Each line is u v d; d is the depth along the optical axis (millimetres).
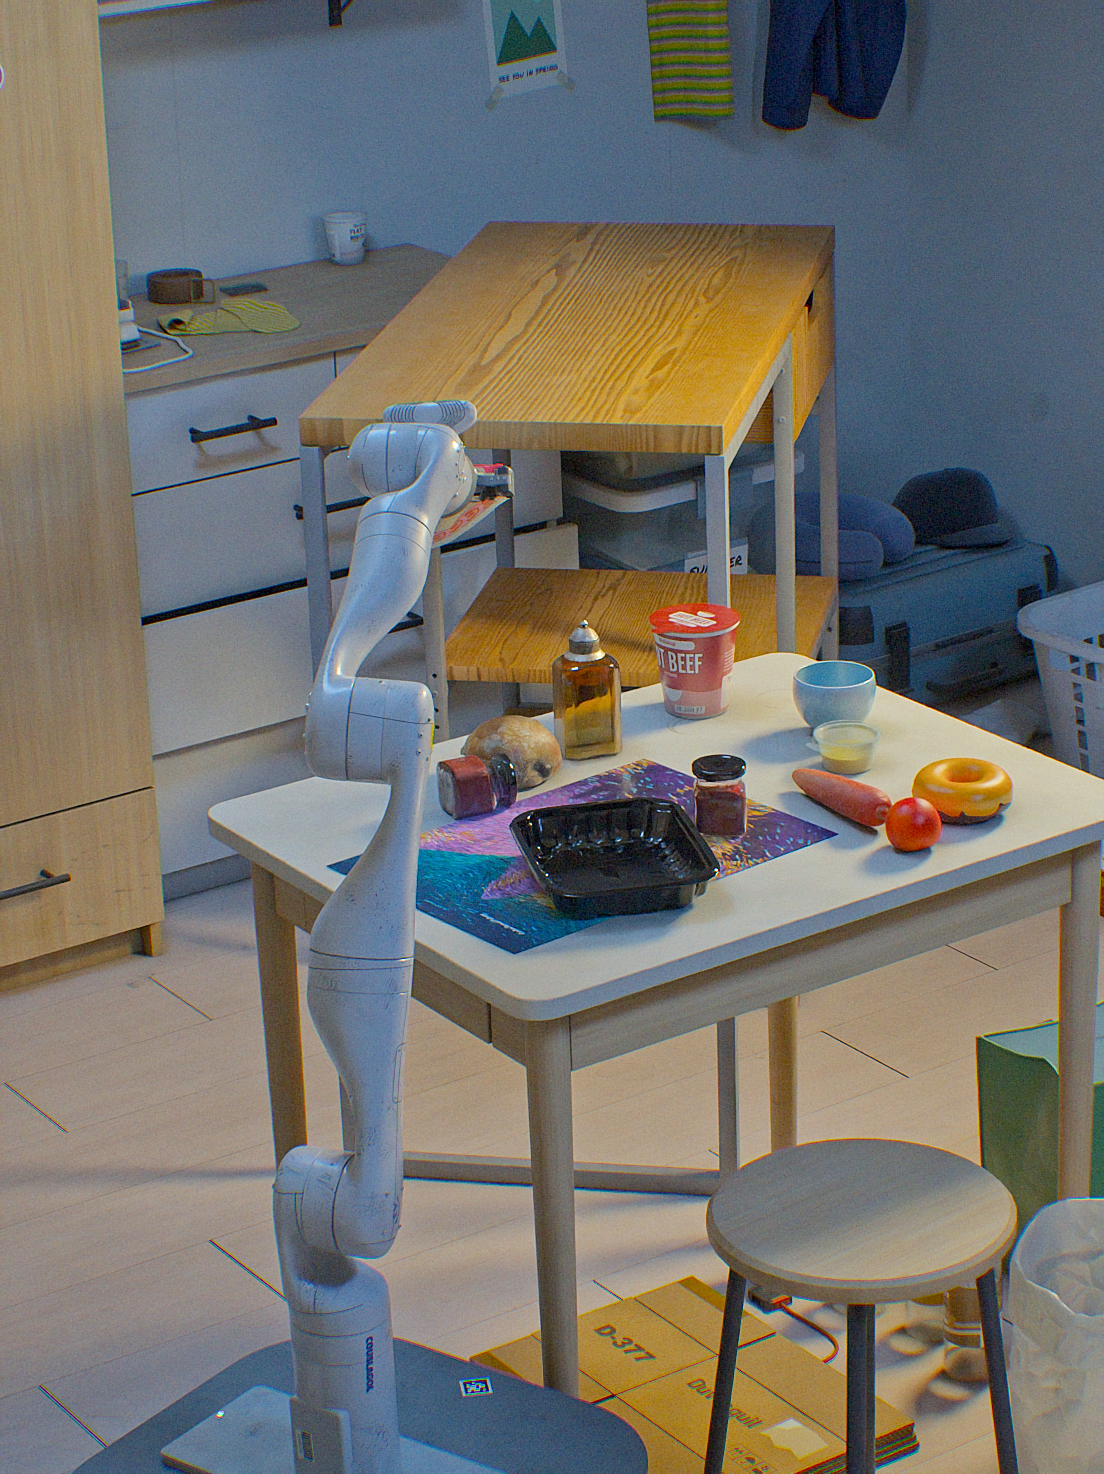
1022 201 6068
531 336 4469
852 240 6270
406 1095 4704
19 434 4759
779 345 4492
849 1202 3447
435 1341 4104
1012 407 6219
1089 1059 3767
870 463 6438
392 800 3117
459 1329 4129
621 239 4964
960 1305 3938
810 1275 3316
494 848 3601
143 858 5062
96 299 4770
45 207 4686
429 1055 4815
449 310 4610
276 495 5202
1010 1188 4148
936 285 6311
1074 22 5851
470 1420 3377
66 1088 4750
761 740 3865
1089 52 5839
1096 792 3694
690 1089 4695
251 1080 4759
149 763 5024
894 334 6387
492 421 4111
